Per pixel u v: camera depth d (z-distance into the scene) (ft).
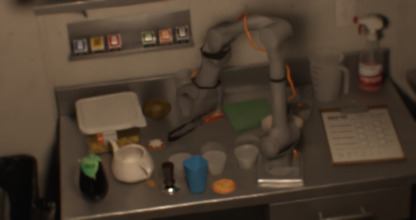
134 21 10.152
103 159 9.796
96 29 10.139
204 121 10.292
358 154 9.577
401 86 11.089
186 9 10.185
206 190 9.249
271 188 9.215
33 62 10.263
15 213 11.094
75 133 10.240
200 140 9.987
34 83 10.400
